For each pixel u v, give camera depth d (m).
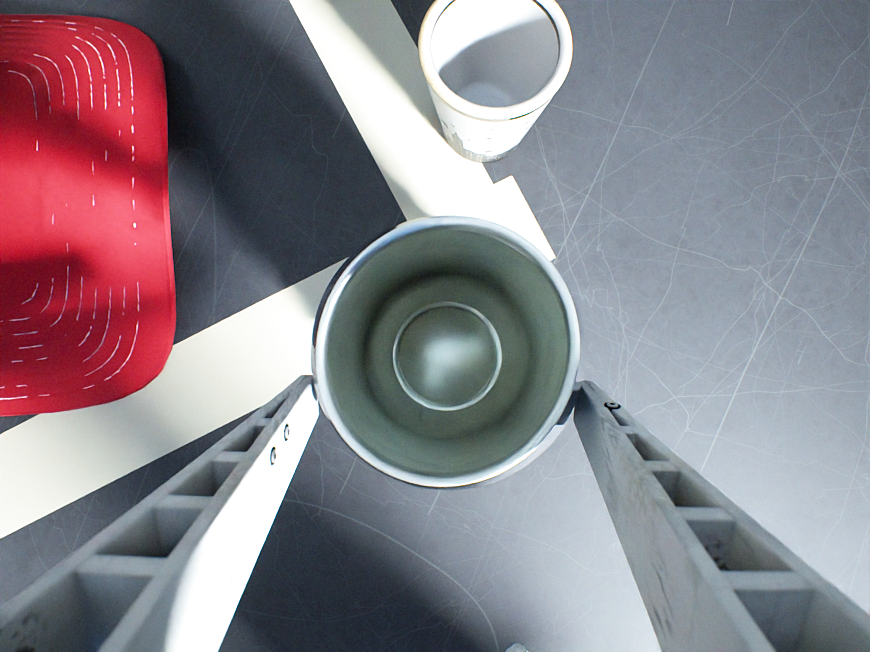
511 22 0.190
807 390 0.225
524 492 0.222
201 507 0.081
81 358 0.212
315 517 0.222
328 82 0.237
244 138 0.236
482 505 0.222
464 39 0.197
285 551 0.221
